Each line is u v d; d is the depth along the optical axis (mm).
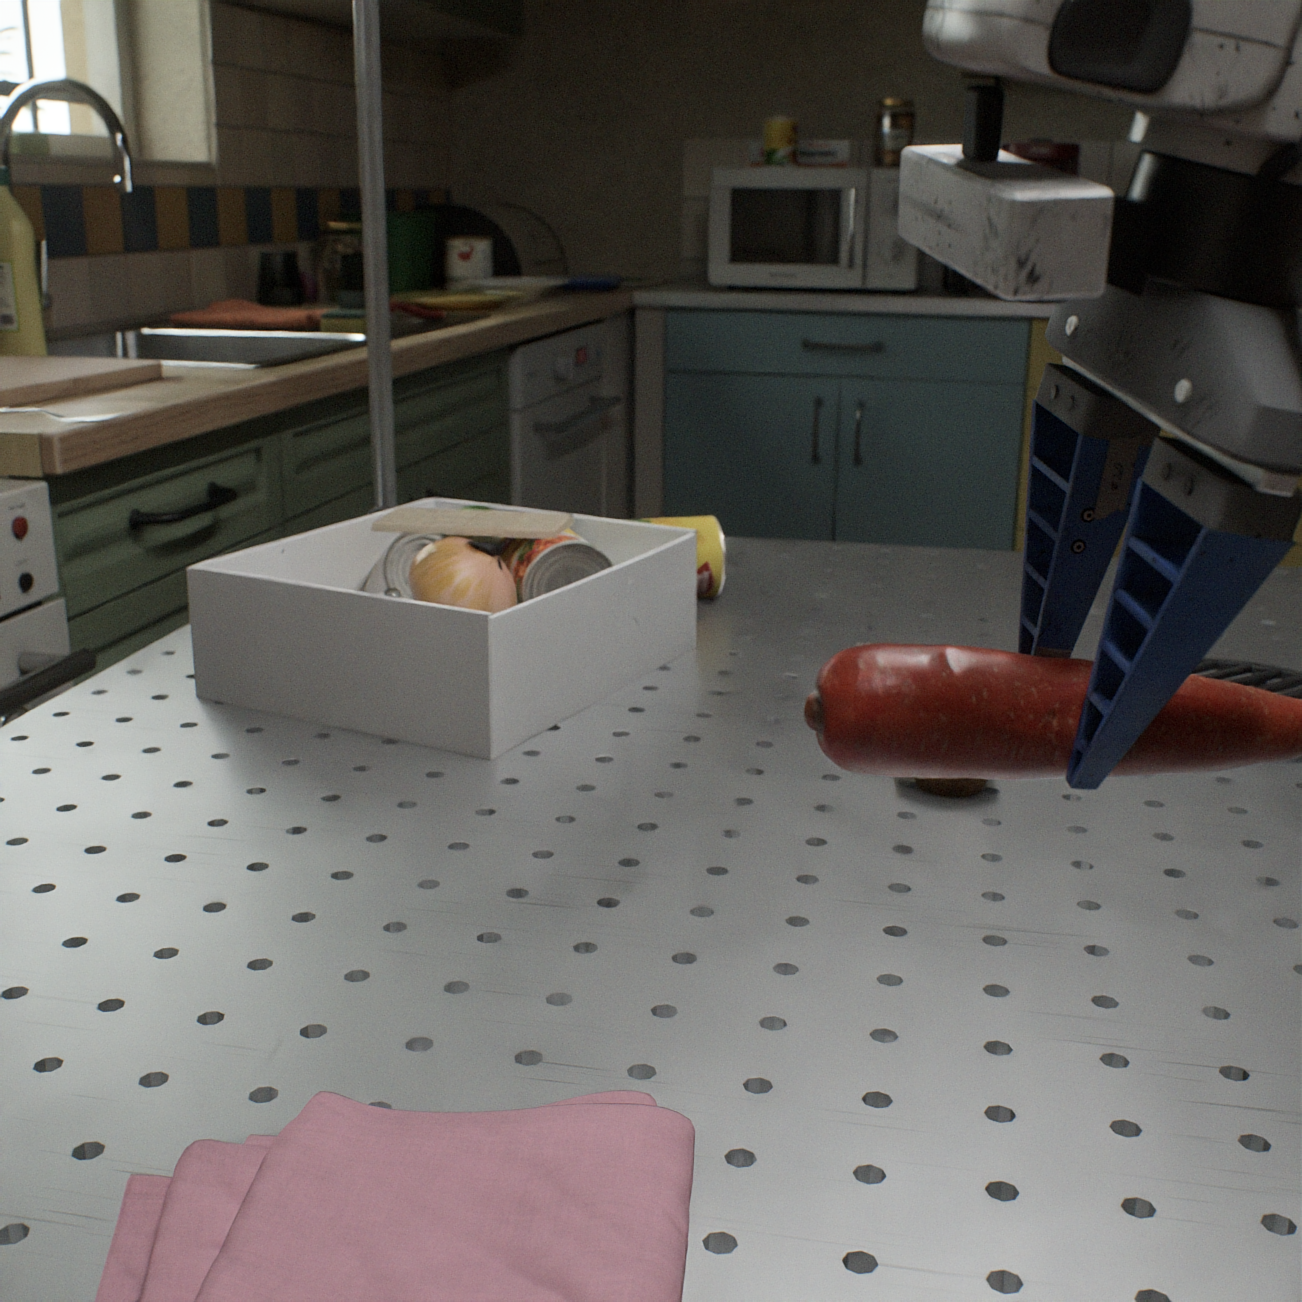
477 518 1196
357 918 778
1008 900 804
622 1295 477
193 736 1035
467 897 803
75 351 2211
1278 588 1458
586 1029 676
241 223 2853
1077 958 743
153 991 704
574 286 3307
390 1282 492
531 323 2665
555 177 3840
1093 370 425
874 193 3255
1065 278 350
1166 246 381
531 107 3805
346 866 838
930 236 400
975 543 3363
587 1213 518
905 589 1440
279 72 2952
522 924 773
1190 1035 674
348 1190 538
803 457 3397
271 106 2932
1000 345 3232
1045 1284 518
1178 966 736
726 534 3488
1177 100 346
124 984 710
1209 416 364
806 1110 618
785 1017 688
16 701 1219
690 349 3388
